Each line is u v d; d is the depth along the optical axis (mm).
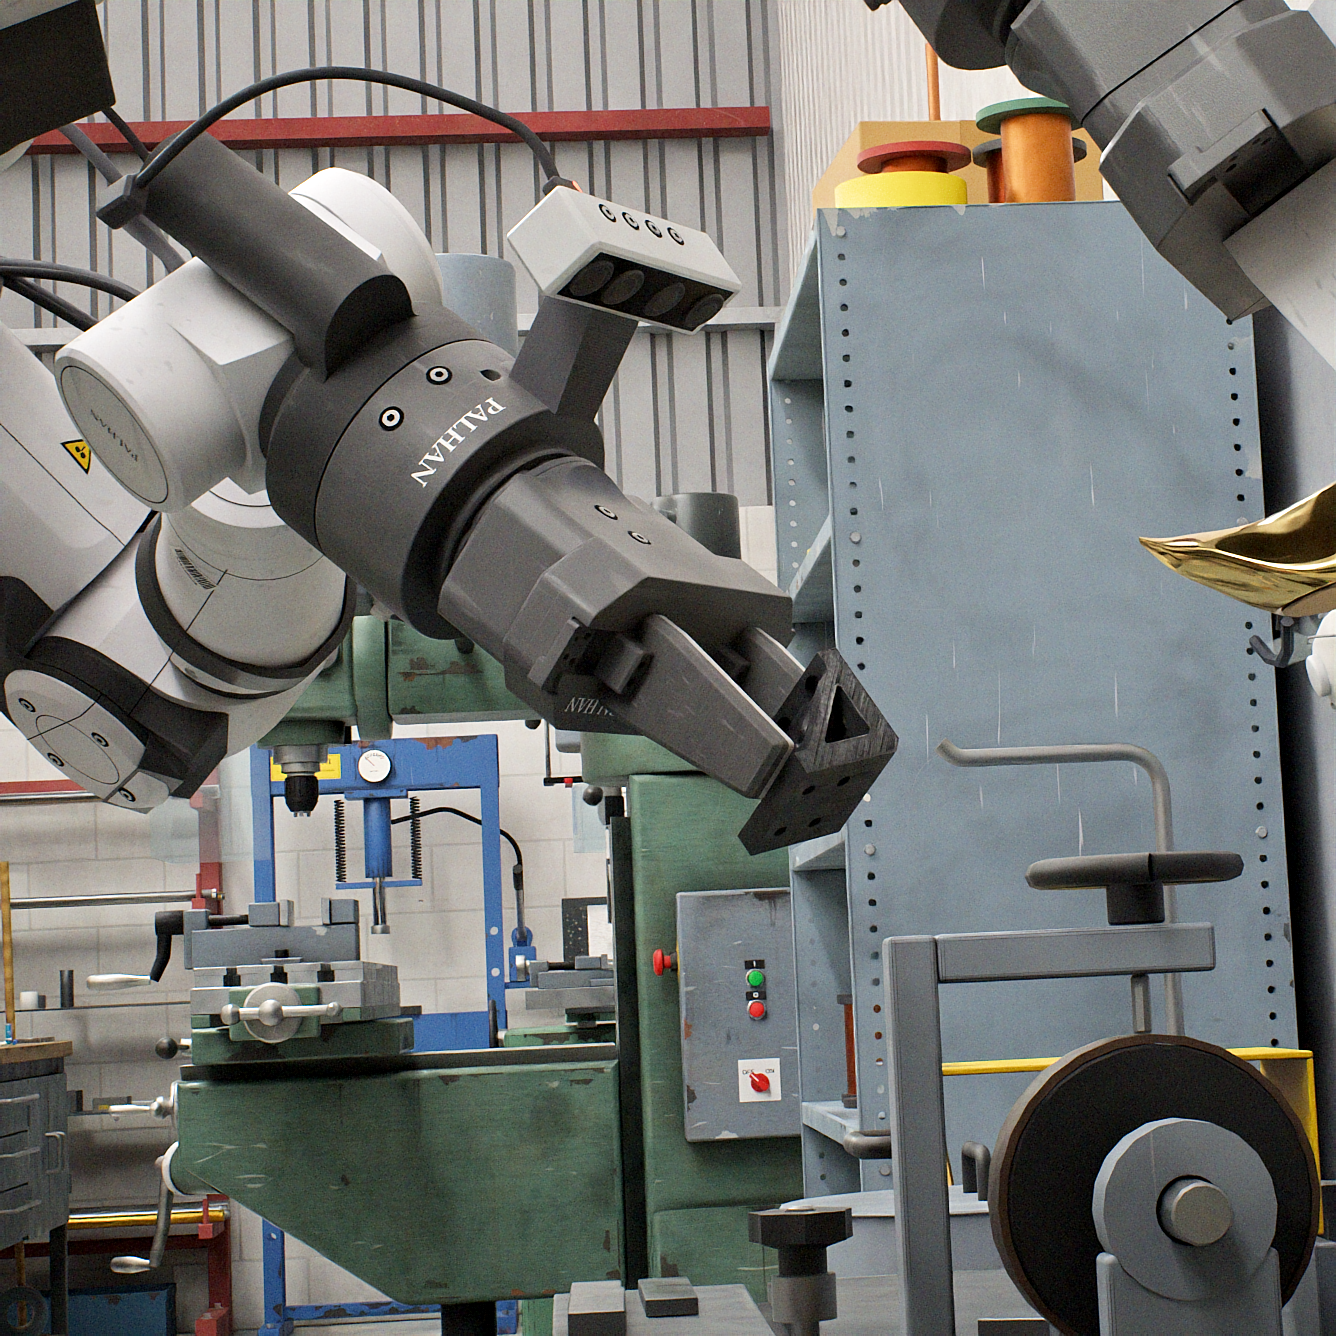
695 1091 4965
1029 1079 3292
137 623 1320
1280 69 702
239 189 1086
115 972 10214
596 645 1023
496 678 5179
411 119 10515
